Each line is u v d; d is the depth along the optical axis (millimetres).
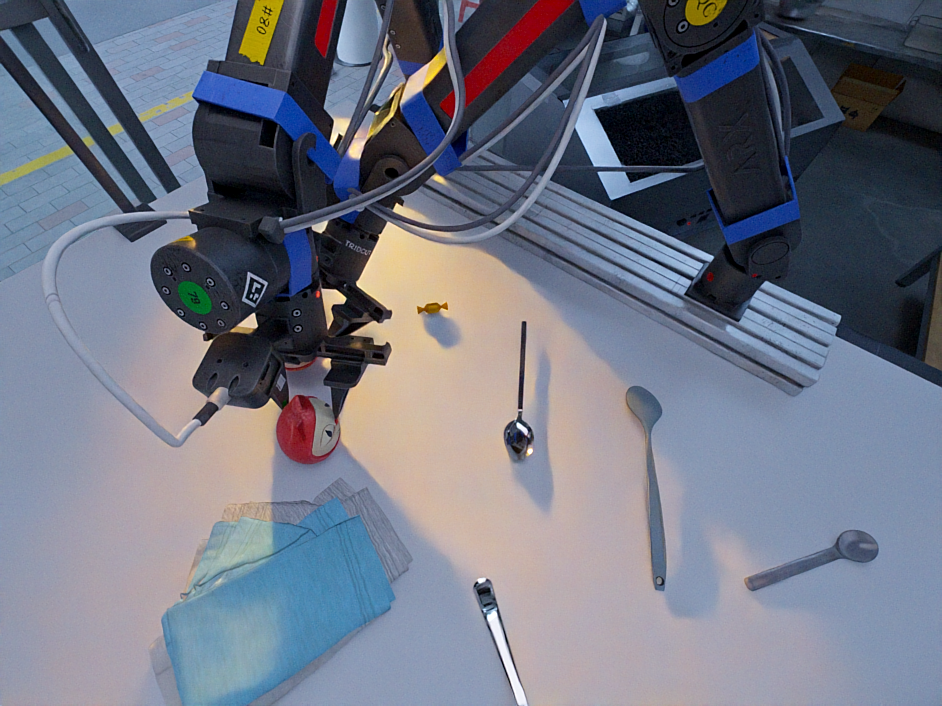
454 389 499
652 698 343
